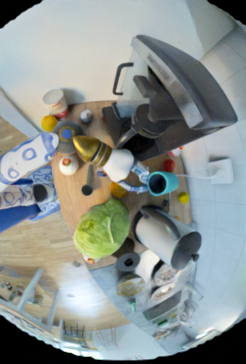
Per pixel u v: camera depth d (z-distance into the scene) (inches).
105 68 9.01
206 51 5.41
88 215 9.12
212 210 13.24
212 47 4.31
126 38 5.22
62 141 6.04
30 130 14.45
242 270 5.03
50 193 19.23
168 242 7.61
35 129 14.81
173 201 16.85
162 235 8.71
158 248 8.21
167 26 3.36
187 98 2.77
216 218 12.40
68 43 4.27
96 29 3.63
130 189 10.79
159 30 4.06
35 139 5.16
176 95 3.12
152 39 2.60
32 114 11.56
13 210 12.20
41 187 15.97
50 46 3.70
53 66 6.17
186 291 16.26
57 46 4.07
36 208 20.13
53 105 9.11
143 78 4.09
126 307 11.10
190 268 17.10
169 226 7.13
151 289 13.42
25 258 28.72
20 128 12.75
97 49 6.06
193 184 17.04
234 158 8.82
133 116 8.81
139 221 13.19
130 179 14.96
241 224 7.87
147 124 8.46
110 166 8.54
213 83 3.67
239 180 8.49
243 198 7.95
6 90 5.01
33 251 31.74
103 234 7.40
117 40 5.37
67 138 6.15
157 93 4.45
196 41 4.39
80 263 38.69
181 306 15.20
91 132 14.06
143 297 12.63
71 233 11.57
